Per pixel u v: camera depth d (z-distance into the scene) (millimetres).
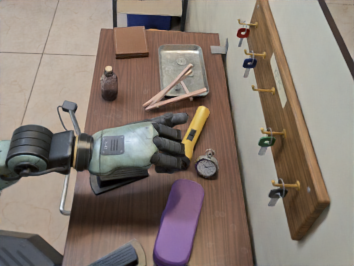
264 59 727
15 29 2447
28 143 663
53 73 2220
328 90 506
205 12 1589
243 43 953
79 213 784
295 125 567
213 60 1118
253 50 803
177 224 746
